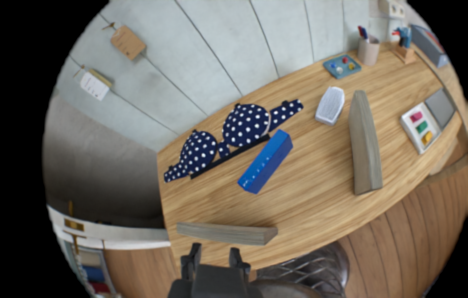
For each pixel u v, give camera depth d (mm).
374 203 264
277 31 295
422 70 277
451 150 507
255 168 298
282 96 411
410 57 295
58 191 315
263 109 401
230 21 244
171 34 219
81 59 114
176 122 437
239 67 360
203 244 353
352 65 364
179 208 407
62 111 159
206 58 305
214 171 405
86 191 488
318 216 296
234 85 406
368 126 215
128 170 541
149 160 553
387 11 201
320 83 387
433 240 526
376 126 306
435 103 240
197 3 182
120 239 304
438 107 232
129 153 467
